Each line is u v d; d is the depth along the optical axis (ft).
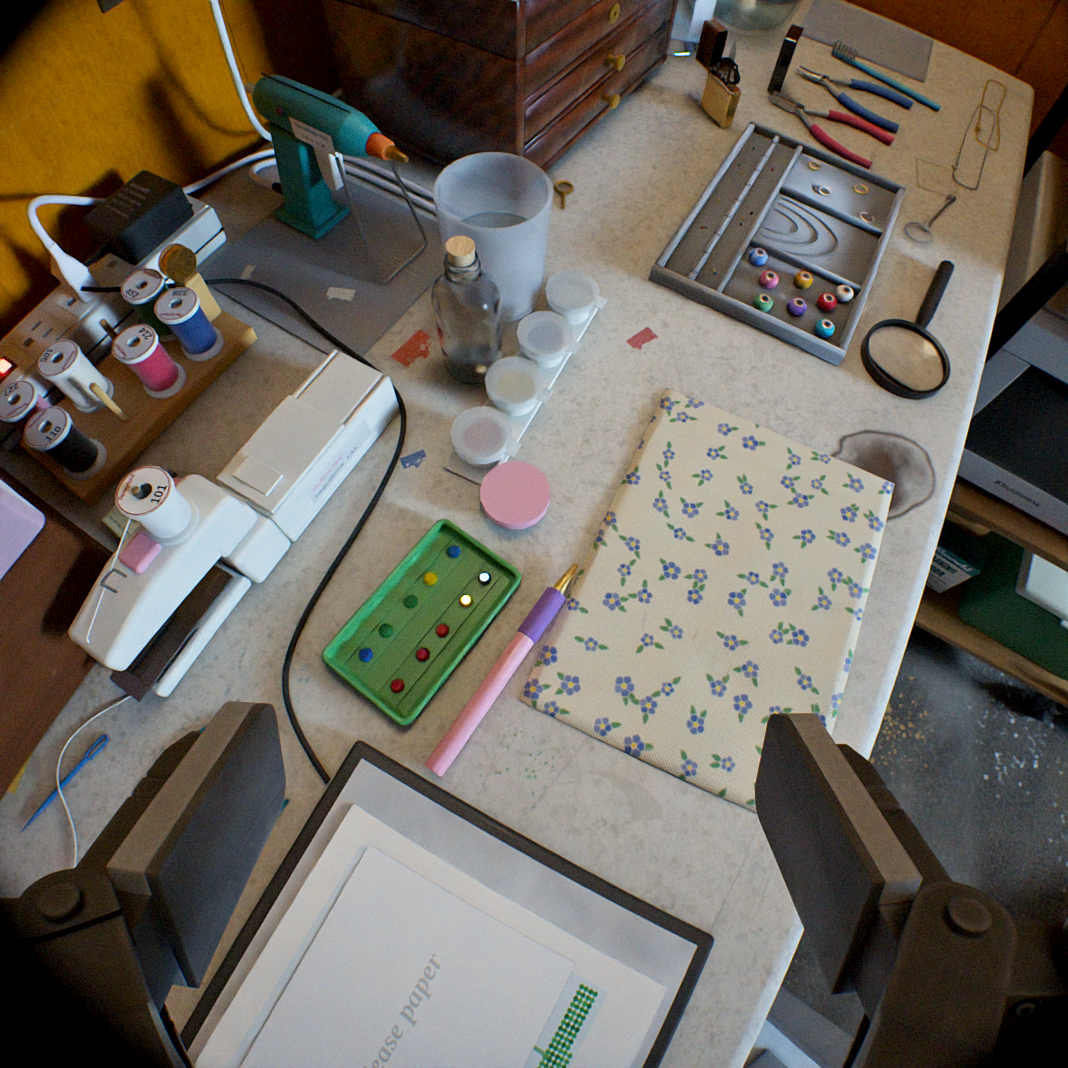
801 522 1.235
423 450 1.252
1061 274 1.524
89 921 0.180
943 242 1.643
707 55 1.689
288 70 1.622
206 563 0.958
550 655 1.090
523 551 1.175
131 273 1.276
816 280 1.511
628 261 1.513
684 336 1.425
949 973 0.182
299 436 1.101
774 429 1.332
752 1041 0.863
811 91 1.914
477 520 1.196
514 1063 0.807
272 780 0.324
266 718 0.317
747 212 1.599
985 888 3.066
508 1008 0.840
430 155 1.565
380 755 0.990
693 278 1.459
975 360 1.465
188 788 0.253
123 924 0.183
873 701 1.097
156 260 1.303
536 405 1.305
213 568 1.070
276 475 1.060
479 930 0.884
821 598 1.172
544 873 0.930
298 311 1.356
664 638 1.119
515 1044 0.819
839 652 1.125
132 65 1.223
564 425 1.301
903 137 1.849
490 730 1.036
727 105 1.709
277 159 1.319
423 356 1.348
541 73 1.315
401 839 0.932
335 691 1.044
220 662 1.048
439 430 1.275
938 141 1.862
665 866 0.963
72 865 0.883
